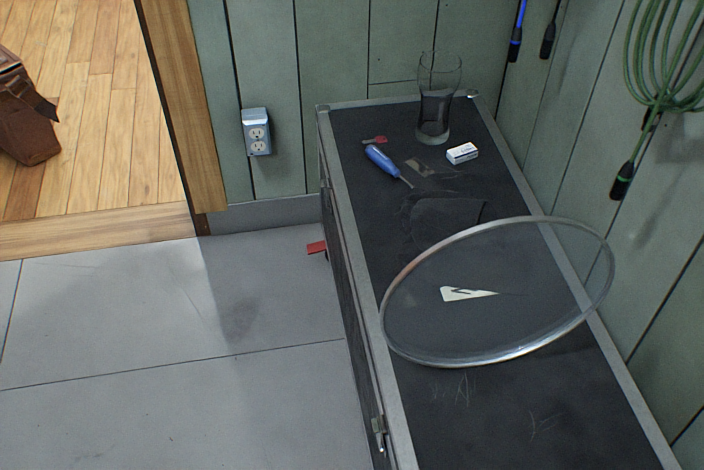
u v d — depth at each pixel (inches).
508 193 47.34
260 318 61.95
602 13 42.78
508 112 60.69
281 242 68.52
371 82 58.24
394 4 52.98
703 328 36.85
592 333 39.17
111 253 67.44
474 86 60.63
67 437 53.92
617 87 42.18
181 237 68.97
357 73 57.36
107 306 62.88
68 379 57.55
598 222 46.85
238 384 57.20
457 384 36.81
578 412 35.70
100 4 102.19
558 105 50.55
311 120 60.29
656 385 42.31
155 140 79.81
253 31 52.64
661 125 38.08
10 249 67.79
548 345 38.59
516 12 55.67
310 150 62.95
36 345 59.91
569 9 46.98
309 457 52.77
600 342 38.69
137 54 92.71
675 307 39.14
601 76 43.91
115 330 61.01
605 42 42.86
